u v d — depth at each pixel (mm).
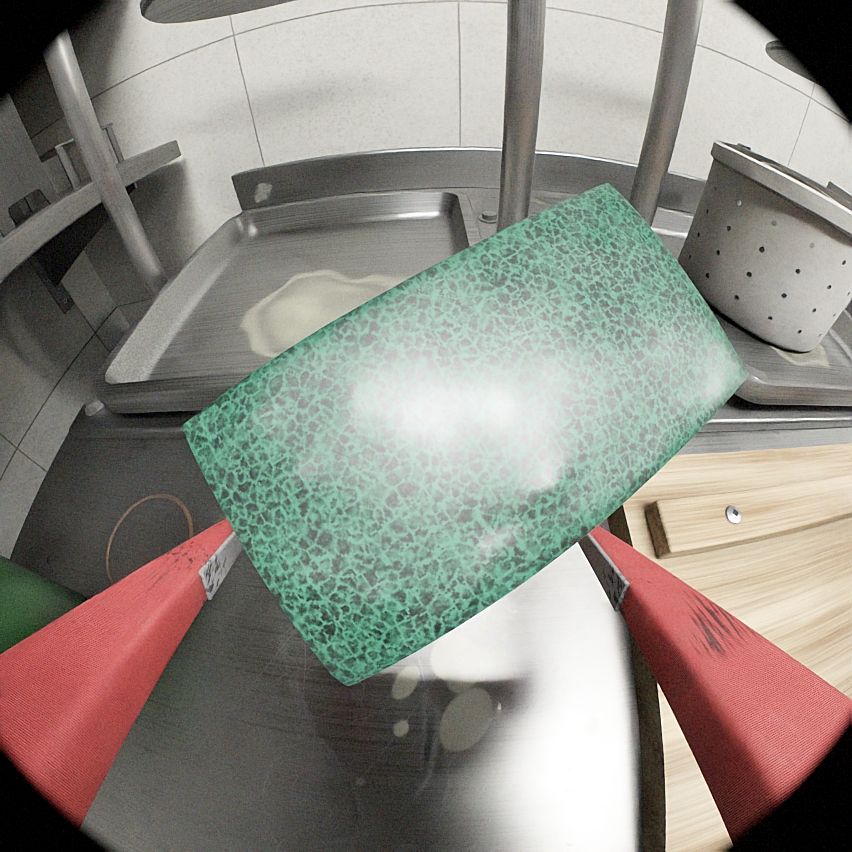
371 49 310
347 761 102
